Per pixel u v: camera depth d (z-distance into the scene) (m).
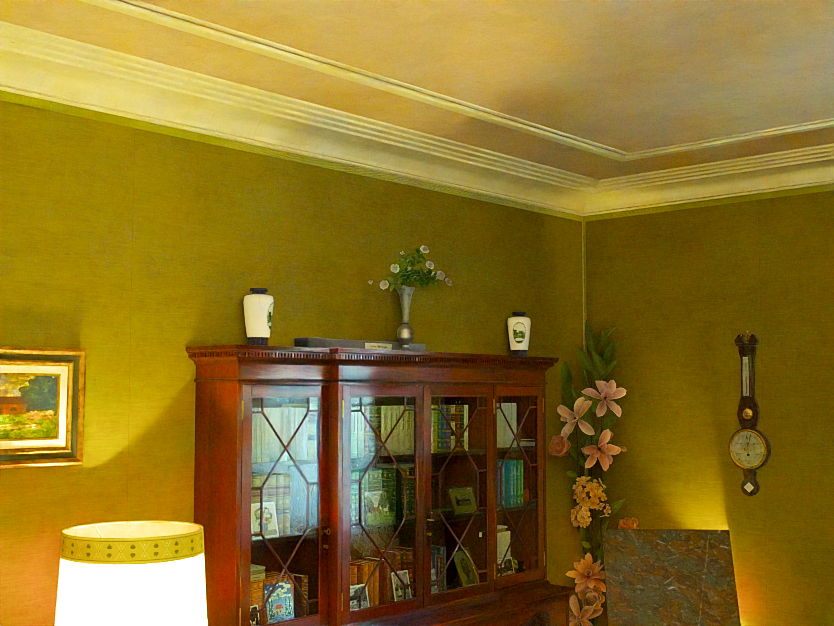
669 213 5.569
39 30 3.225
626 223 5.743
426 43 3.354
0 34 3.201
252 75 3.692
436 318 4.978
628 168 5.231
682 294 5.493
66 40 3.298
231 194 4.126
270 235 4.261
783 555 5.055
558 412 5.432
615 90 3.875
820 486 4.954
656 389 5.565
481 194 5.270
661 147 4.769
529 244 5.549
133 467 3.746
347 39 3.315
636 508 5.606
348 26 3.197
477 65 3.580
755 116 4.237
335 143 4.471
